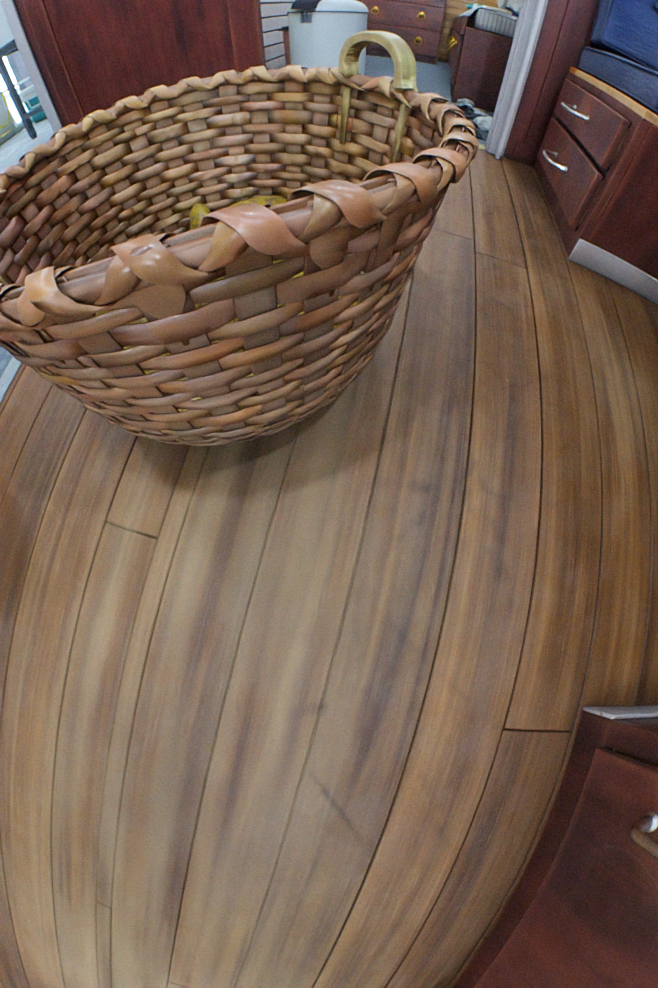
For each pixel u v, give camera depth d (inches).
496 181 26.05
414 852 11.76
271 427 13.95
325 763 13.30
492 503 16.48
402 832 12.15
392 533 16.14
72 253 13.72
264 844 12.00
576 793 10.97
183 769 13.08
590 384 18.58
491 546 15.91
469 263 21.37
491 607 15.13
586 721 12.79
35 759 12.62
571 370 18.83
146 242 4.56
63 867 10.51
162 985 7.63
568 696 13.74
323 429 17.56
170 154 13.43
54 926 8.46
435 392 18.16
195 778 12.97
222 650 14.73
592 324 20.16
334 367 12.03
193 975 8.35
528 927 7.32
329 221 5.20
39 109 36.58
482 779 12.80
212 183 16.04
